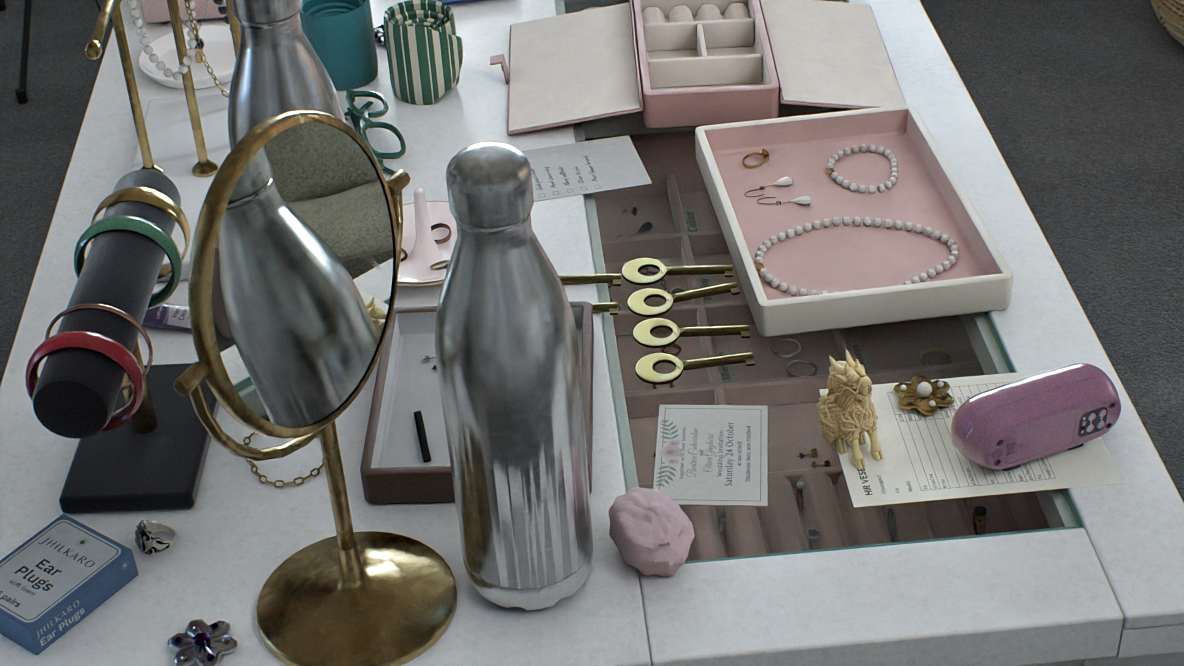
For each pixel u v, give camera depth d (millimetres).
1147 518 1138
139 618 1106
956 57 3629
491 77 1665
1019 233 1412
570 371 1002
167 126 1578
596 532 1151
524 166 937
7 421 1274
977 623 1070
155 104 1613
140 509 1185
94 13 3988
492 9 1783
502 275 956
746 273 1338
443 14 1632
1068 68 3571
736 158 1514
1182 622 1076
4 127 3574
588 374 1241
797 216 1436
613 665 1058
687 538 1102
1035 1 3822
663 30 1671
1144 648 1086
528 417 995
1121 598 1081
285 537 1161
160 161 1528
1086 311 2898
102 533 1172
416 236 1399
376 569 1105
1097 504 1151
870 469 1189
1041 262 1378
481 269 956
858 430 1182
